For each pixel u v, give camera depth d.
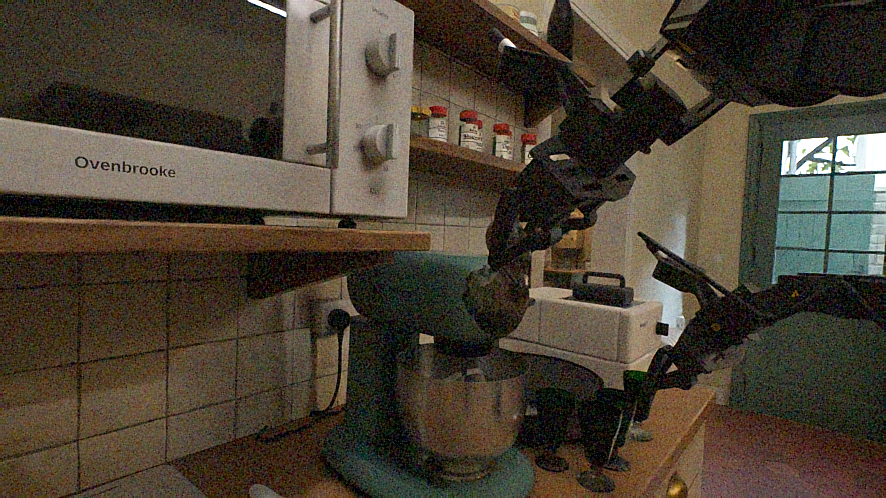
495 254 0.363
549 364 1.018
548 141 0.309
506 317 0.373
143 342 0.655
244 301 0.766
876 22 0.121
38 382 0.569
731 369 3.403
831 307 0.421
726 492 2.235
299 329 0.851
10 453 0.553
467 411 0.555
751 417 3.209
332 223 0.894
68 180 0.298
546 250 8.316
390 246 0.504
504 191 0.326
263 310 0.794
